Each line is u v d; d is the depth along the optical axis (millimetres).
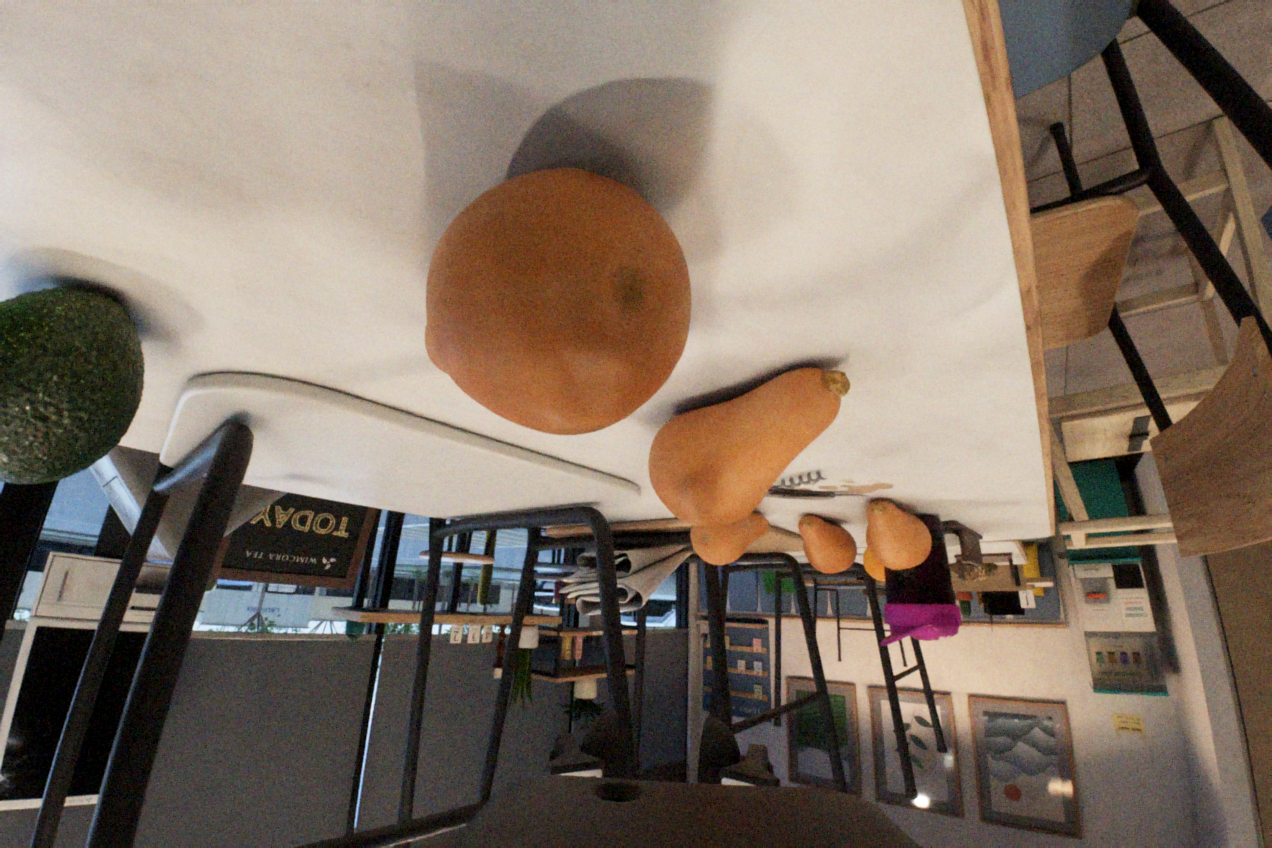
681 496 257
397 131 119
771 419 227
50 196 138
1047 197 1037
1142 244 1142
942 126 111
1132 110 486
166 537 845
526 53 100
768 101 109
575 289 100
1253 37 666
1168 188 452
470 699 2686
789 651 3940
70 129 115
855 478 432
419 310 200
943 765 3068
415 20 94
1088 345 1618
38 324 164
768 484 252
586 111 113
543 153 125
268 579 1783
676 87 107
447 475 437
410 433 321
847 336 205
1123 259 558
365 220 150
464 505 591
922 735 3196
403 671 2437
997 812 2812
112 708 1427
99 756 1371
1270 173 898
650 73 104
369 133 120
